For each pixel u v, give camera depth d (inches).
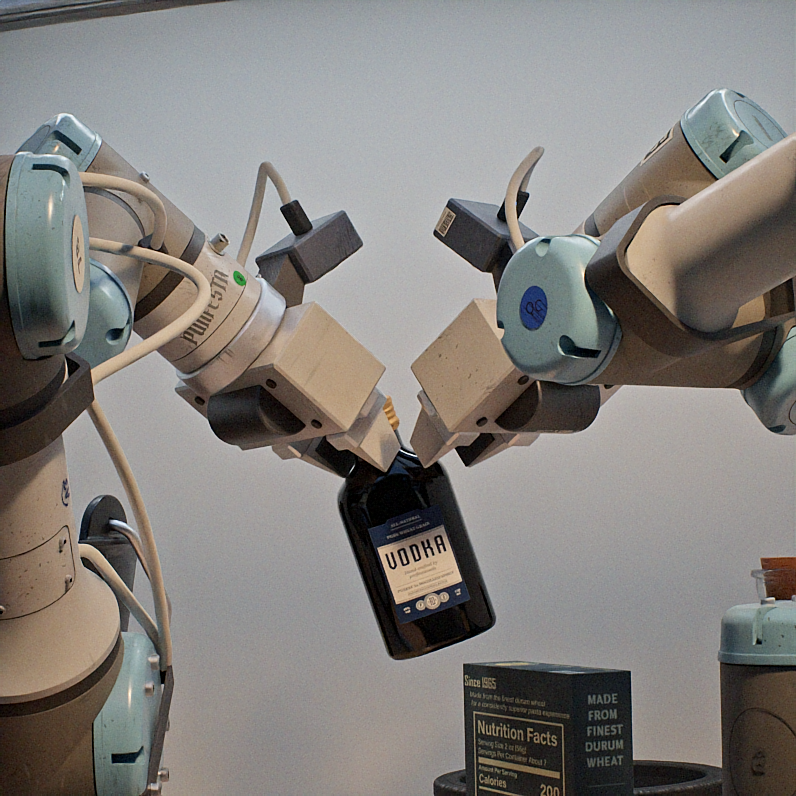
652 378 34.45
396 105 61.17
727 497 57.22
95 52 64.73
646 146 58.51
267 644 61.70
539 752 41.96
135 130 64.09
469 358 39.78
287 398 41.00
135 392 63.62
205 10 63.49
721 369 34.99
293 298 42.46
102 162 39.50
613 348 33.20
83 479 64.09
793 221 30.21
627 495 58.20
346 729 60.71
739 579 56.98
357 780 60.51
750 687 28.00
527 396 40.15
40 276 27.91
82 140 39.37
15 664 31.99
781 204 30.22
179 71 63.68
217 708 62.15
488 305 39.83
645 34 58.67
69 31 65.10
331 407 40.71
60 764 33.09
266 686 61.65
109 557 48.33
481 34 60.37
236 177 62.83
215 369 40.92
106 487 63.80
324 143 61.89
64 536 31.75
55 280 27.98
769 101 57.35
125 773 33.16
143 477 63.38
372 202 61.27
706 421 57.53
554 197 59.37
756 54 57.53
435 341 40.37
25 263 27.86
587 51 59.24
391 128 61.19
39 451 30.47
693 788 50.17
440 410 40.26
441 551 43.15
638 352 33.34
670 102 58.33
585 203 59.04
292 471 61.71
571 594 58.61
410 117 61.00
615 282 32.31
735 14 57.79
